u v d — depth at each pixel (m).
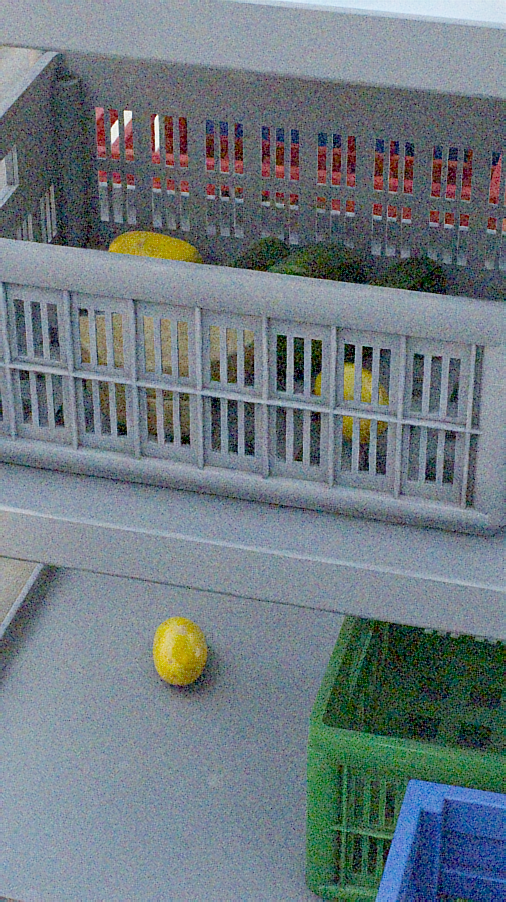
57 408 1.388
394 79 1.045
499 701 1.682
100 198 1.652
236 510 1.309
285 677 1.708
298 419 1.375
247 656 1.731
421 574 1.216
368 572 1.224
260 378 1.261
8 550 1.292
